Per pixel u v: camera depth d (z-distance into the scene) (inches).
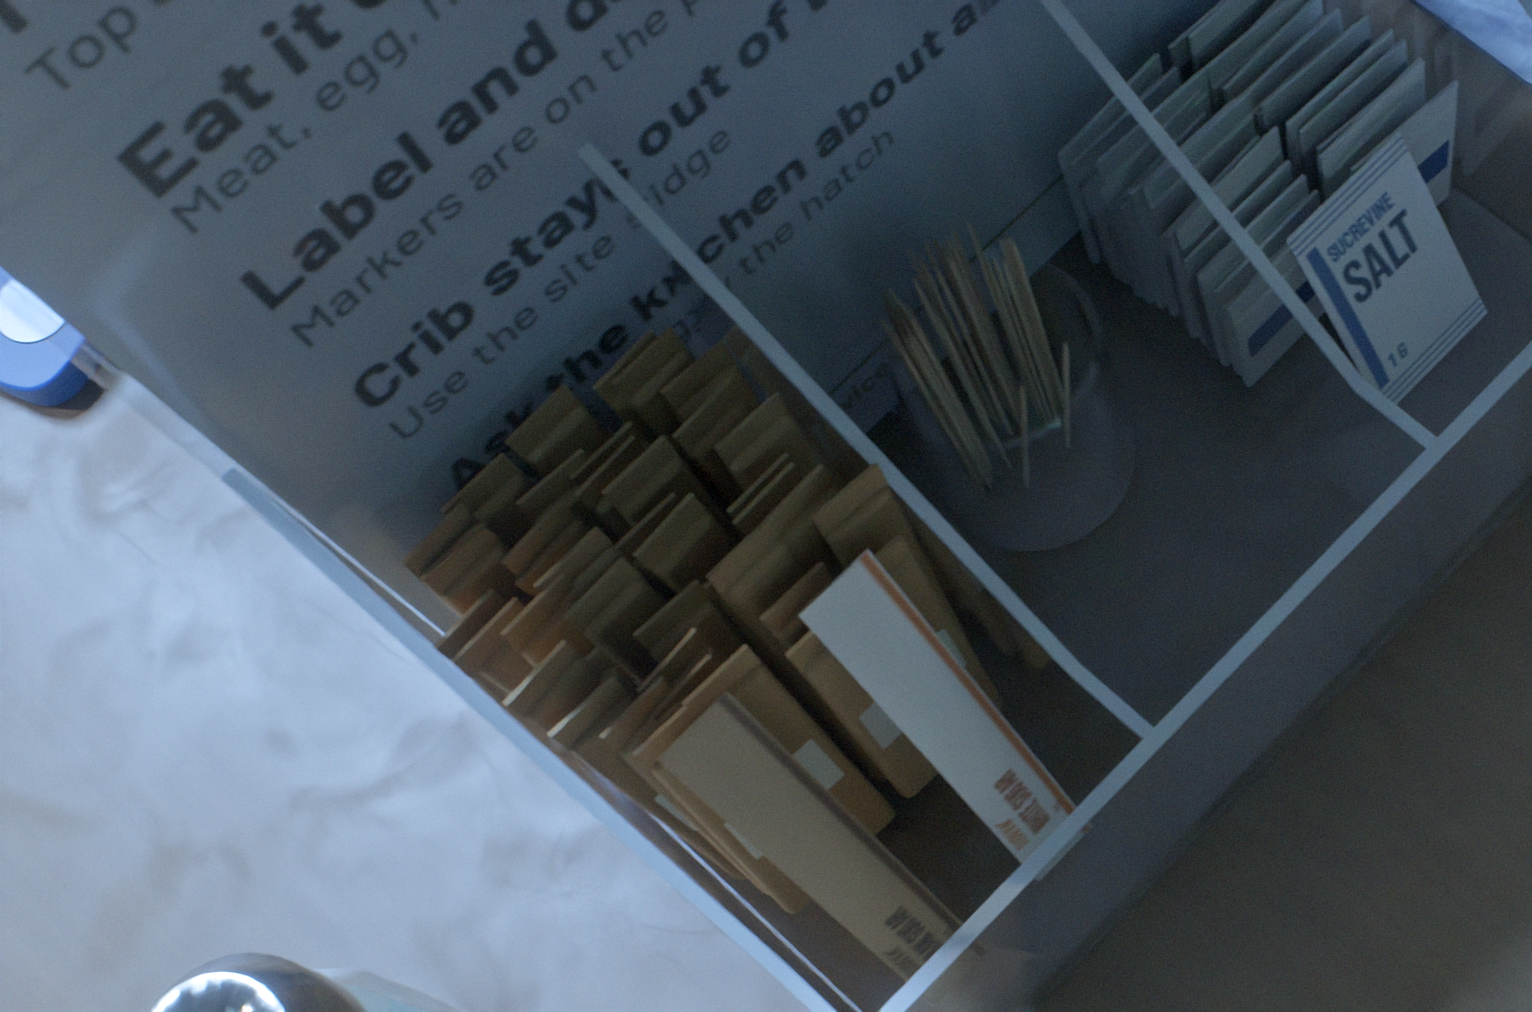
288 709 17.43
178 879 17.04
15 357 17.95
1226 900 16.80
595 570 13.71
